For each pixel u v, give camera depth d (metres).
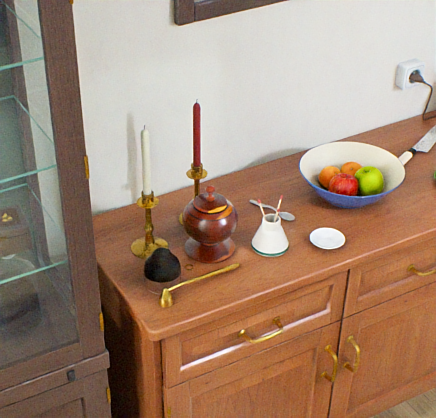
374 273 2.073
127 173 2.165
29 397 1.861
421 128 2.448
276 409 2.198
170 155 2.196
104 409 1.995
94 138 2.060
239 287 1.910
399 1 2.260
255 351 2.020
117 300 2.022
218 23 2.039
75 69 1.466
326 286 2.008
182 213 2.143
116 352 2.172
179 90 2.096
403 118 2.520
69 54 1.445
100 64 1.955
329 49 2.242
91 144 2.066
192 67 2.076
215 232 1.920
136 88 2.036
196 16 1.972
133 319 1.950
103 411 1.998
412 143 2.382
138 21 1.938
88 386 1.926
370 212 2.121
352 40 2.261
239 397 2.095
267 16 2.093
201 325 1.879
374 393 2.381
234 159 2.304
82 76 1.951
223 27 2.052
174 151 2.195
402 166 2.134
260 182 2.254
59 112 1.499
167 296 1.854
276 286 1.908
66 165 1.568
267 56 2.161
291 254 1.998
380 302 2.145
